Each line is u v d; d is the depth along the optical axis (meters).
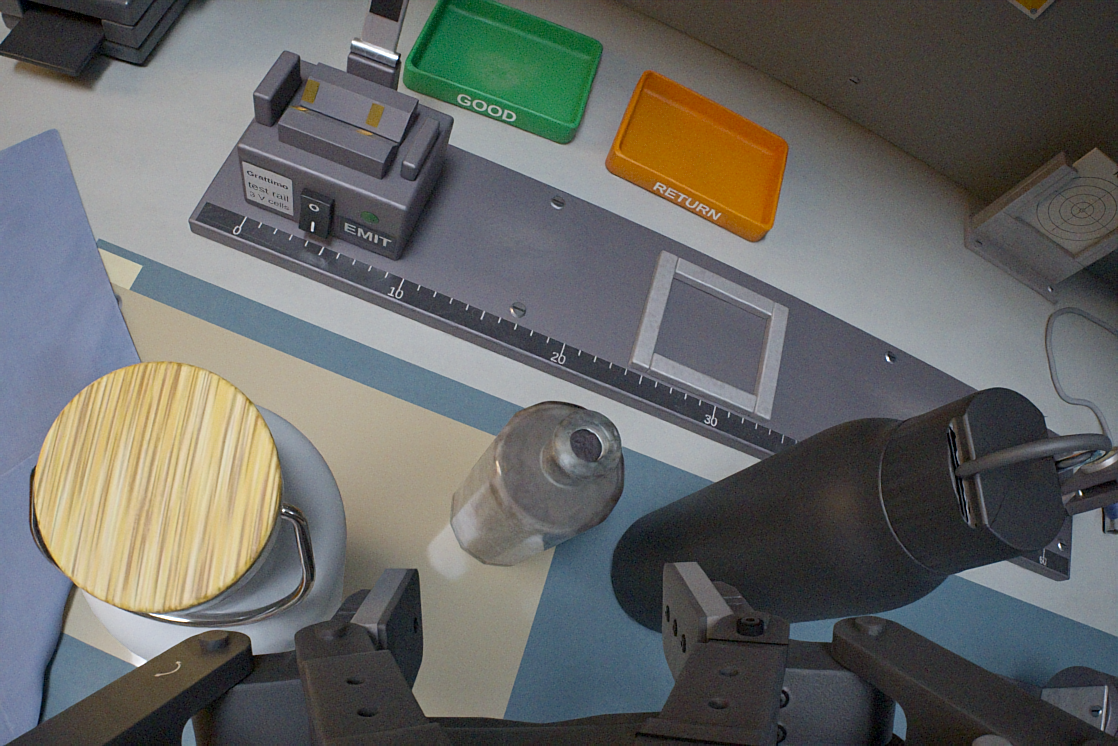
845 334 0.500
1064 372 0.584
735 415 0.453
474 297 0.431
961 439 0.190
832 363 0.488
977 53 0.495
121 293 0.385
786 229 0.535
